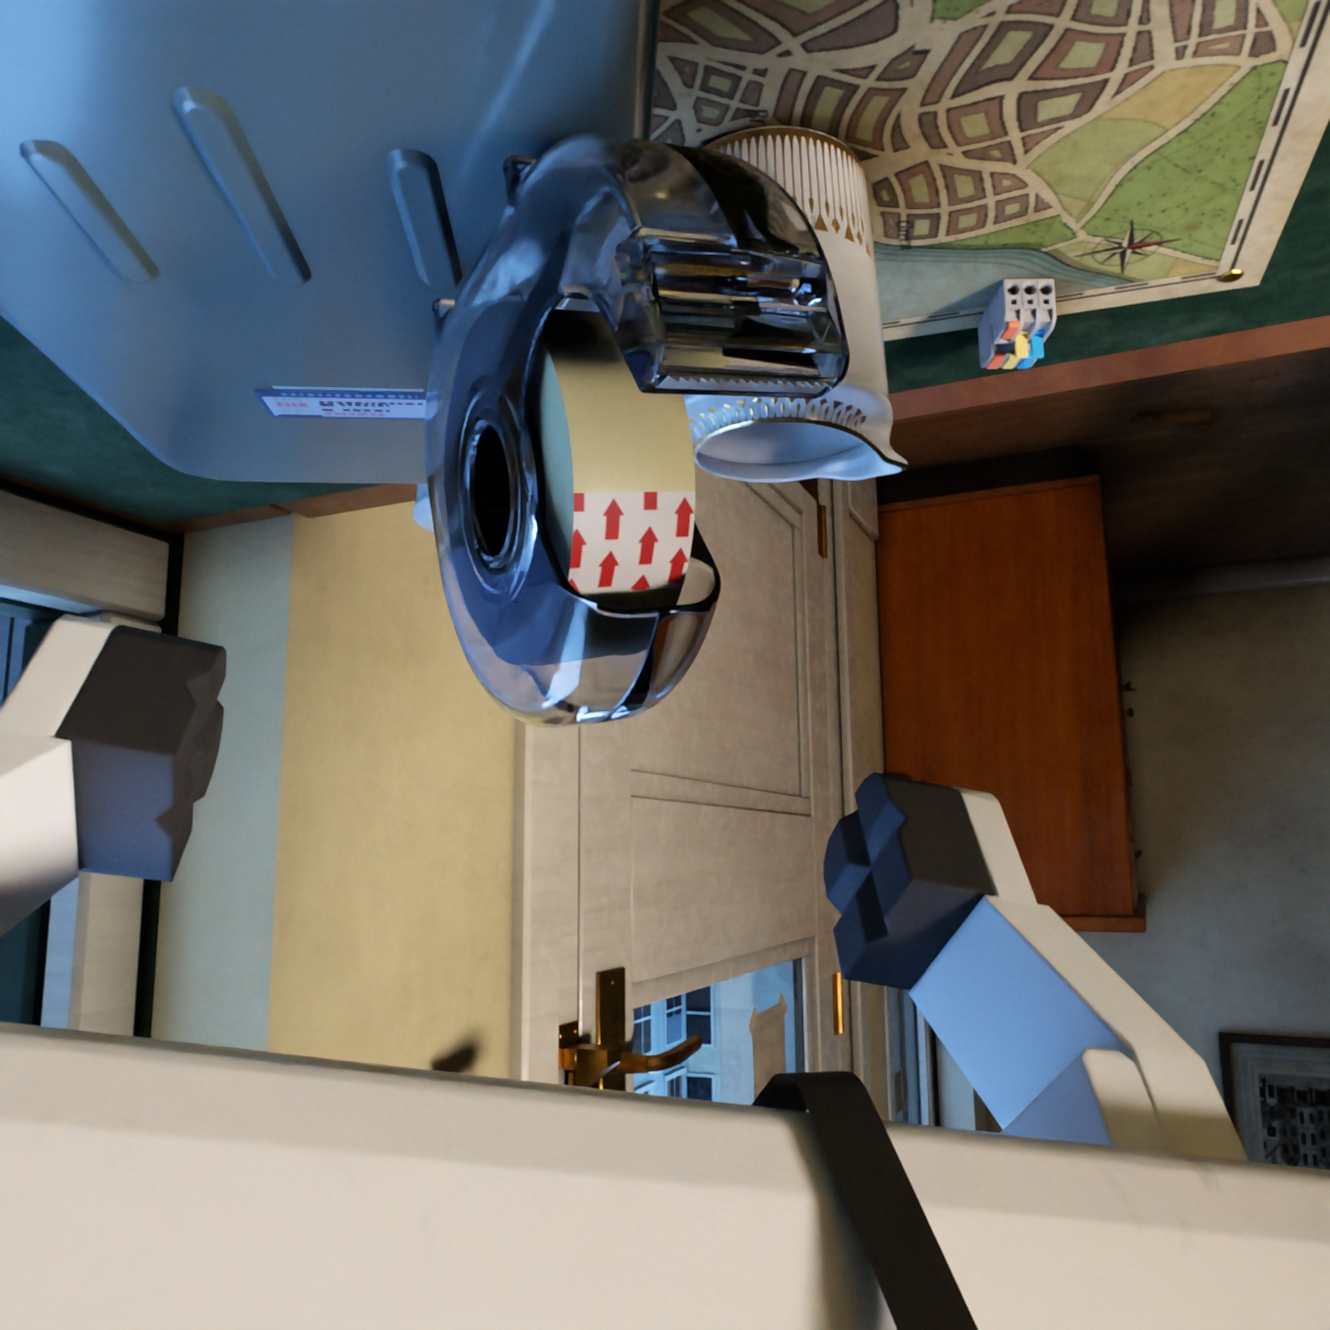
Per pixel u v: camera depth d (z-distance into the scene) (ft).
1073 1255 0.238
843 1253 0.223
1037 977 0.347
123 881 2.345
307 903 2.345
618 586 0.510
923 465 7.866
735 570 5.266
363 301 0.636
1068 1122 0.314
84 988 2.241
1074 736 7.218
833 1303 0.215
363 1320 0.188
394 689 2.676
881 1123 0.247
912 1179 0.241
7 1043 0.206
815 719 6.216
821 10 0.964
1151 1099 0.311
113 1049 0.212
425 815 2.753
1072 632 7.321
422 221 0.548
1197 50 1.017
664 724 4.337
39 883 0.314
